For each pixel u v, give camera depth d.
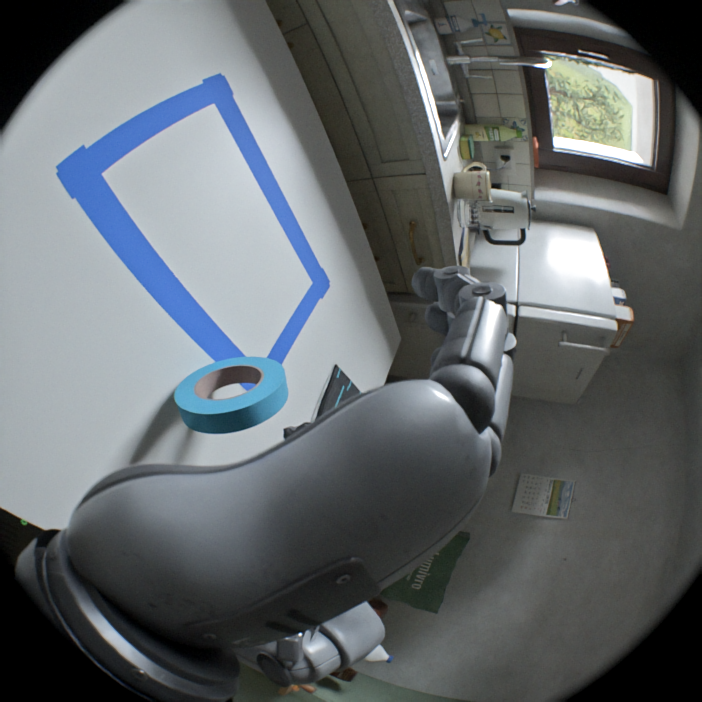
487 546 1.161
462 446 0.055
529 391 1.162
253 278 0.404
